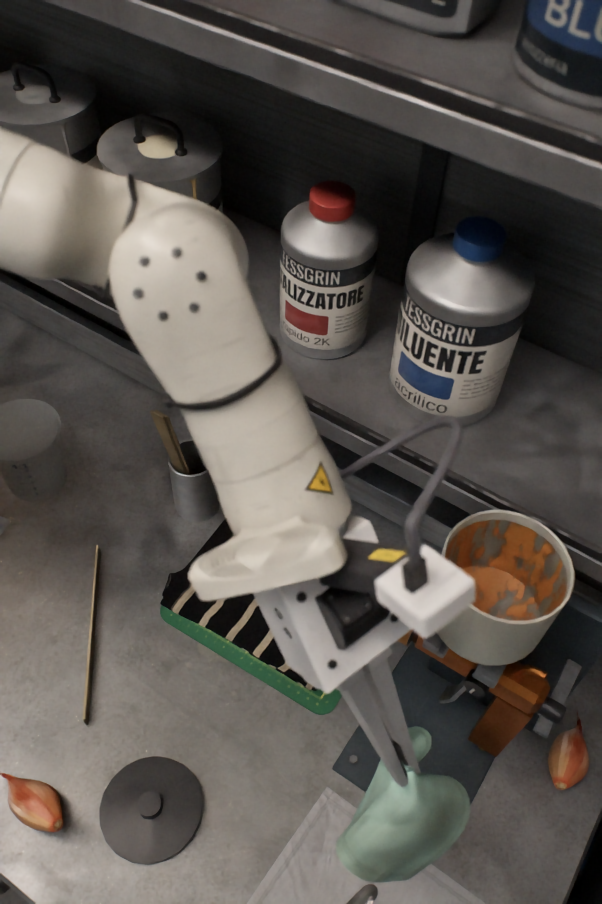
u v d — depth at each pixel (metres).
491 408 0.724
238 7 0.527
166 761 0.861
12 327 1.275
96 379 1.212
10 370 1.218
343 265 0.677
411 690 0.925
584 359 0.769
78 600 0.987
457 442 0.427
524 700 0.706
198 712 0.907
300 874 0.808
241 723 0.901
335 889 0.801
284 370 0.465
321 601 0.492
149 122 0.772
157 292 0.408
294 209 0.704
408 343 0.670
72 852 0.815
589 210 0.667
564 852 0.830
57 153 0.431
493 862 0.822
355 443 0.717
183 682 0.928
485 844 0.832
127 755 0.876
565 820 0.849
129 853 0.805
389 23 0.520
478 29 0.519
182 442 1.016
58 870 0.805
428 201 0.747
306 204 0.703
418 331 0.650
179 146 0.735
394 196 0.769
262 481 0.464
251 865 0.813
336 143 0.766
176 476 0.993
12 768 0.863
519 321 0.639
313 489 0.473
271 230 0.884
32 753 0.874
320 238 0.673
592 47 0.438
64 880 0.800
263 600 0.521
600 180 0.433
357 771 0.867
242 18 0.493
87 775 0.862
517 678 0.709
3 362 1.228
